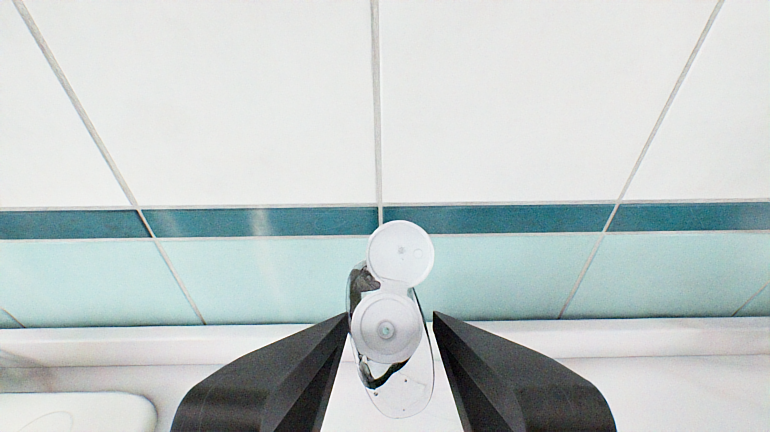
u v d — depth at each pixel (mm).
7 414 274
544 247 272
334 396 302
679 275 295
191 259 273
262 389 66
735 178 234
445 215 248
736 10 171
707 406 292
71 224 248
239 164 221
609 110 202
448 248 271
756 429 276
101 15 168
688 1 169
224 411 62
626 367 326
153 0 164
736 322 316
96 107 196
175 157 217
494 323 317
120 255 269
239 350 315
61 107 196
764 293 313
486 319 331
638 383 312
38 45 176
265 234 257
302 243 264
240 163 220
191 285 292
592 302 317
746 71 190
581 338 313
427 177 229
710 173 231
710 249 276
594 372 322
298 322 328
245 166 222
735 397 299
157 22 170
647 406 293
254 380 70
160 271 281
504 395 69
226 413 62
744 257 283
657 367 326
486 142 214
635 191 239
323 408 103
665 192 240
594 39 178
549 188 236
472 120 205
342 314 132
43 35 173
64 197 234
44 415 273
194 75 186
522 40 178
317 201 240
